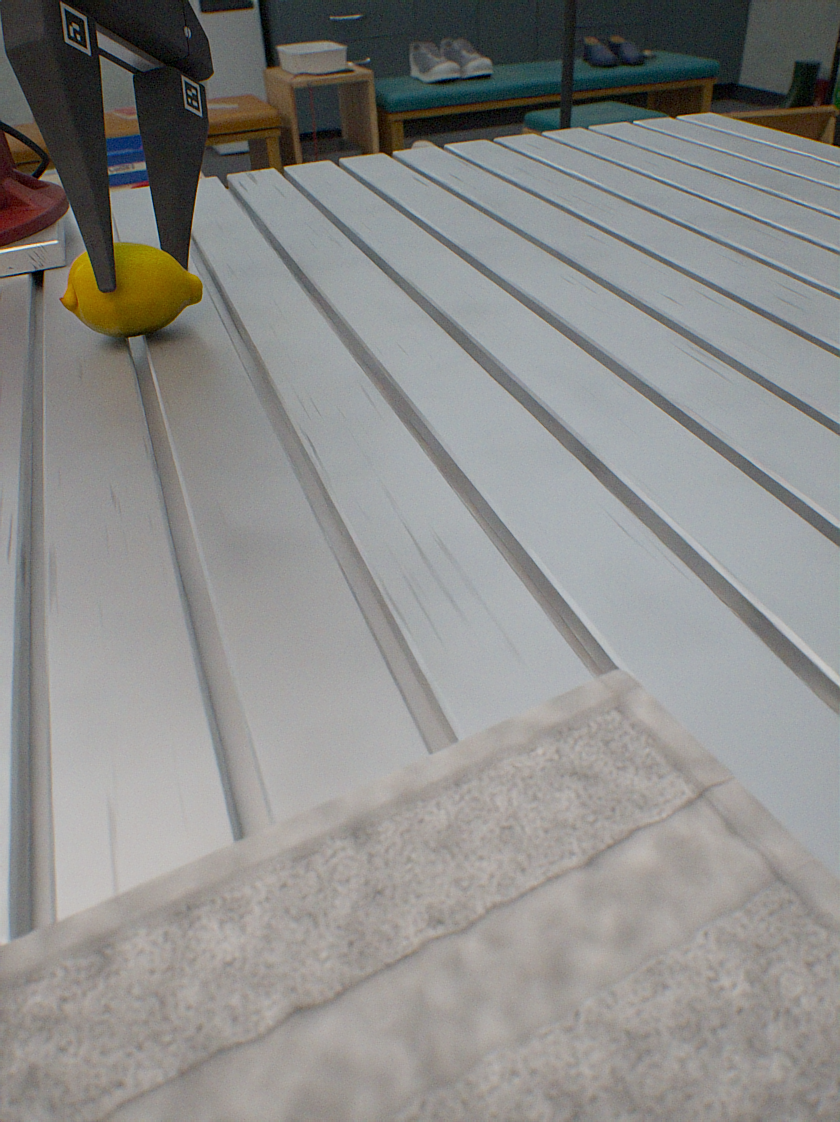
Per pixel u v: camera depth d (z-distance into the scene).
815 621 0.254
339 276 0.517
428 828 0.198
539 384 0.388
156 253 0.435
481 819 0.200
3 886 0.195
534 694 0.236
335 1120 0.150
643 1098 0.150
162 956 0.176
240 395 0.393
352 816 0.202
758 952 0.170
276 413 0.402
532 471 0.328
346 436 0.357
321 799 0.211
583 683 0.238
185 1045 0.161
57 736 0.231
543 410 0.374
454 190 0.675
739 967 0.168
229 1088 0.155
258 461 0.344
